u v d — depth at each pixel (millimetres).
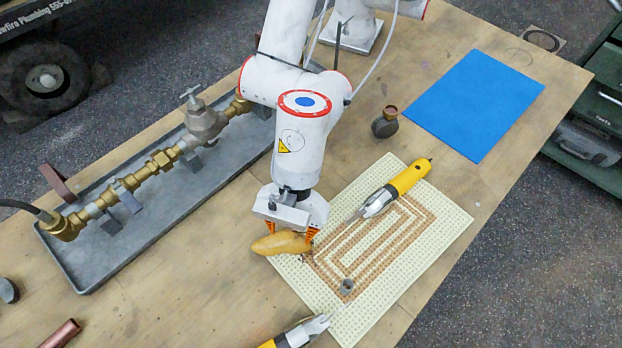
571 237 1653
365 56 1038
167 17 2509
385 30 1102
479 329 1439
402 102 942
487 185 809
